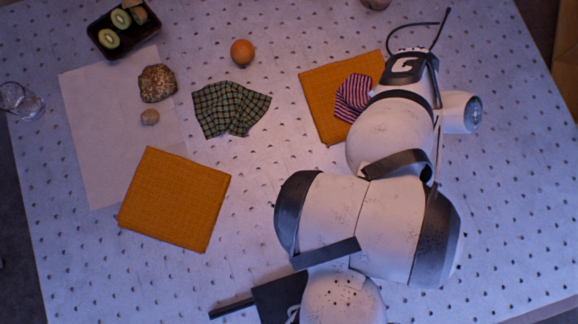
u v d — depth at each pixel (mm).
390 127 454
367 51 1162
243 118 1107
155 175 1077
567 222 1060
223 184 1064
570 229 1056
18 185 1861
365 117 482
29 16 1189
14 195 1852
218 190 1067
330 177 464
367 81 1124
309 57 1159
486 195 1075
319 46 1165
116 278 1035
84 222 1065
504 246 1048
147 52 1164
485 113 1130
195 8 1192
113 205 1074
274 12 1188
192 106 1130
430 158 1096
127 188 1083
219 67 1153
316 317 431
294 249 457
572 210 1066
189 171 1078
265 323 987
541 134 1109
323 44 1167
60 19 1187
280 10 1190
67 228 1062
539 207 1068
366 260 421
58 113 1127
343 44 1166
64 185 1086
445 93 784
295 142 1107
